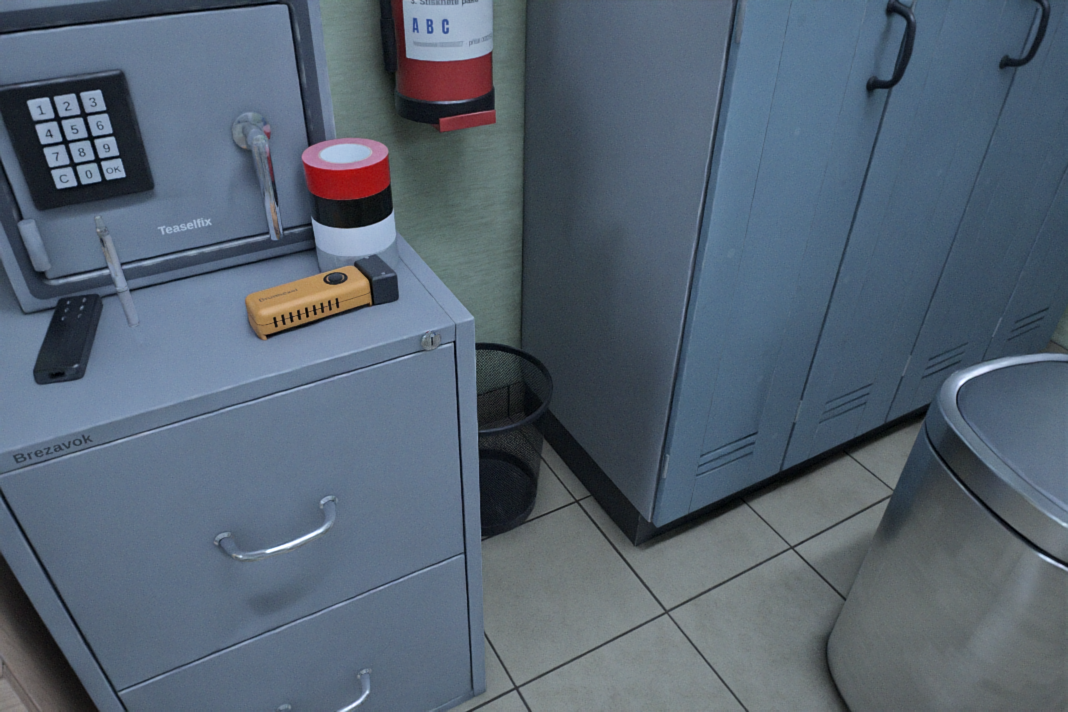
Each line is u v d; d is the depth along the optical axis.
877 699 1.094
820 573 1.411
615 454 1.410
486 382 1.664
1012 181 1.334
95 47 0.676
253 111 0.774
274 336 0.751
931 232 1.287
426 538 0.934
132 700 0.835
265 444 0.740
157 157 0.753
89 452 0.651
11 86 0.652
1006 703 0.914
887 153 1.111
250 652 0.888
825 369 1.353
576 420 1.515
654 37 0.988
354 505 0.844
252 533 0.792
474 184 1.383
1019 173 1.332
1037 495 0.803
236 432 0.716
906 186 1.179
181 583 0.780
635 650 1.275
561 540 1.463
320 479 0.799
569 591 1.369
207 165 0.782
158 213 0.783
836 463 1.648
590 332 1.364
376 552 0.903
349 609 0.935
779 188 1.034
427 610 1.015
